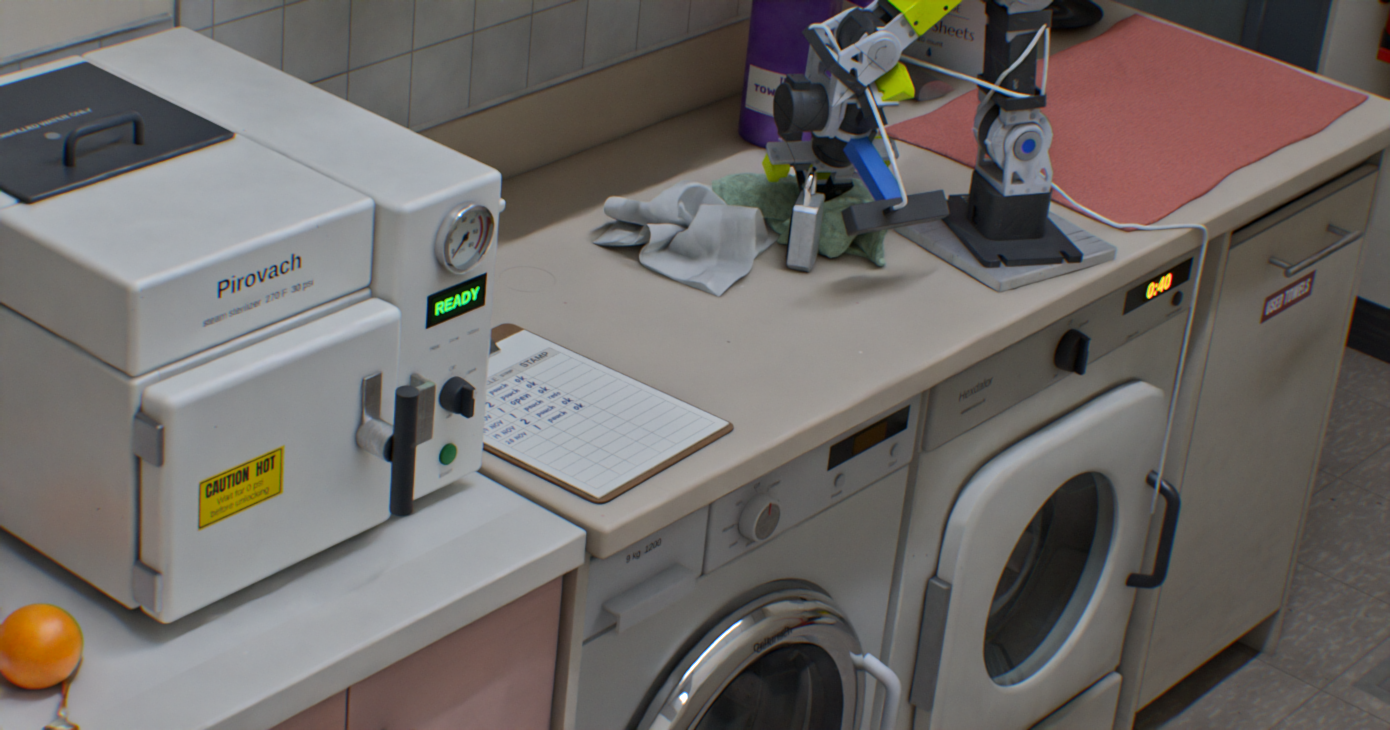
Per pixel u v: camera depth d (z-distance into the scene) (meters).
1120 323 3.568
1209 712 4.208
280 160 2.625
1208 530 3.987
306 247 2.524
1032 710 3.711
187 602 2.506
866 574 3.315
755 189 3.345
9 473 2.584
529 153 3.450
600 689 2.956
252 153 2.633
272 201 2.546
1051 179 3.343
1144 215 3.513
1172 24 4.143
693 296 3.206
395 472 2.588
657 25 3.574
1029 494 3.468
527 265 3.235
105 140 2.610
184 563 2.484
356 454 2.614
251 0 3.006
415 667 2.656
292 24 3.067
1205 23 5.055
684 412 2.952
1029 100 3.275
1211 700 4.237
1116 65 3.962
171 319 2.425
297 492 2.568
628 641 2.964
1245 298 3.790
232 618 2.563
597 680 2.945
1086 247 3.387
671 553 2.958
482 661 2.737
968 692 3.540
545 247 3.281
